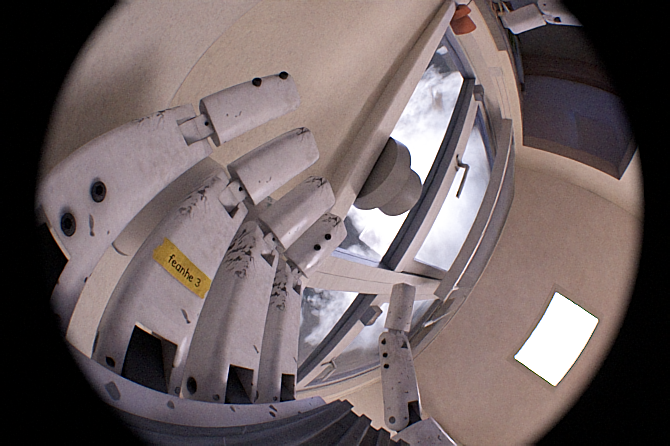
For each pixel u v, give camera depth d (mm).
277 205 56
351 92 172
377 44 159
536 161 726
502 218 708
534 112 877
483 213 473
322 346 488
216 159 133
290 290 54
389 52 171
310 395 556
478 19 238
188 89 93
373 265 390
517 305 655
